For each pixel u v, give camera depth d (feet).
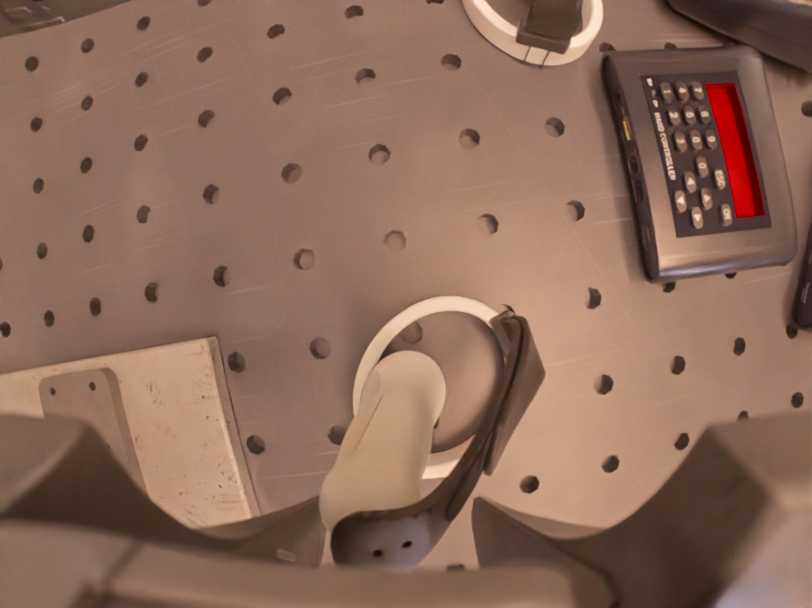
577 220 0.785
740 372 0.745
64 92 0.792
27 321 0.796
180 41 0.781
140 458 0.734
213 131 0.778
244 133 0.776
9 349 0.799
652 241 0.691
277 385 0.775
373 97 0.767
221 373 0.760
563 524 0.258
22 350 0.797
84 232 0.794
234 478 0.727
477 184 0.762
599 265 0.755
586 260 0.756
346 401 0.771
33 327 0.795
